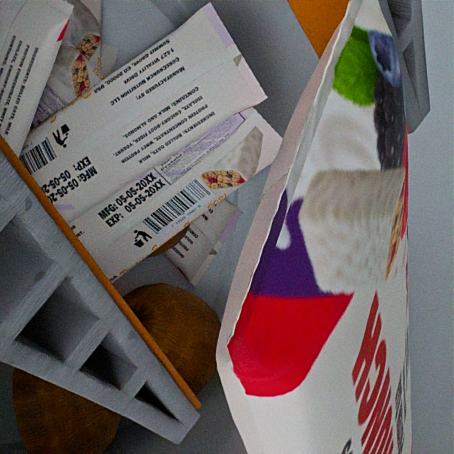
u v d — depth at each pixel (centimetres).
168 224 51.9
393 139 13.2
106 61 59.0
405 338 17.4
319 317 11.8
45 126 50.5
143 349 12.7
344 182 12.2
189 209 51.7
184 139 48.9
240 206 62.3
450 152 47.6
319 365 12.0
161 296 55.3
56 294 12.3
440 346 44.3
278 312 11.3
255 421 12.5
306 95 12.9
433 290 46.5
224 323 11.8
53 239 11.0
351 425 14.1
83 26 56.6
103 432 52.6
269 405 12.0
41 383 51.8
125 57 60.3
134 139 49.2
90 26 56.9
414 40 14.7
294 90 57.7
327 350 12.1
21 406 51.7
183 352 54.2
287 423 12.4
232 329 10.6
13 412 56.2
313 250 11.8
